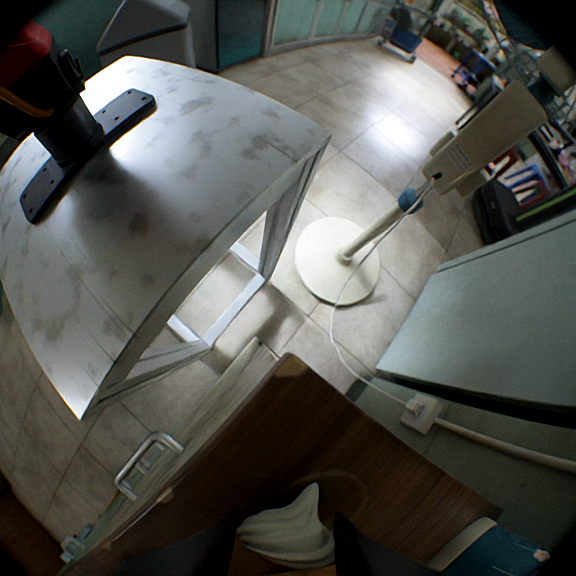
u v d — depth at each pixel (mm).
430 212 1083
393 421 544
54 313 142
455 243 1083
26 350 706
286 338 895
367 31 1295
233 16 621
